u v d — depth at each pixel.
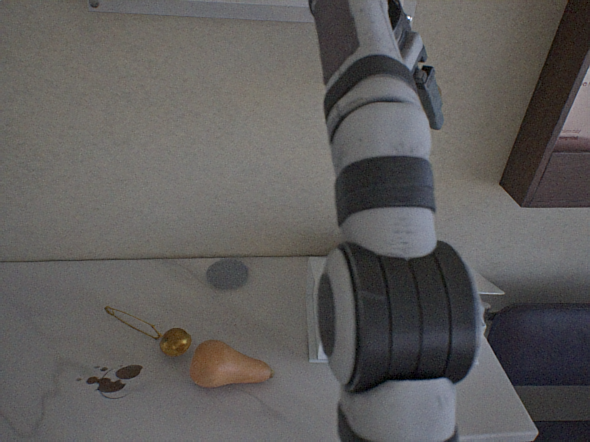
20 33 0.624
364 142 0.217
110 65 0.660
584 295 1.082
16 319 0.729
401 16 0.392
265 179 0.800
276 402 0.636
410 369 0.192
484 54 0.710
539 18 0.687
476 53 0.708
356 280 0.191
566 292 1.069
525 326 0.906
